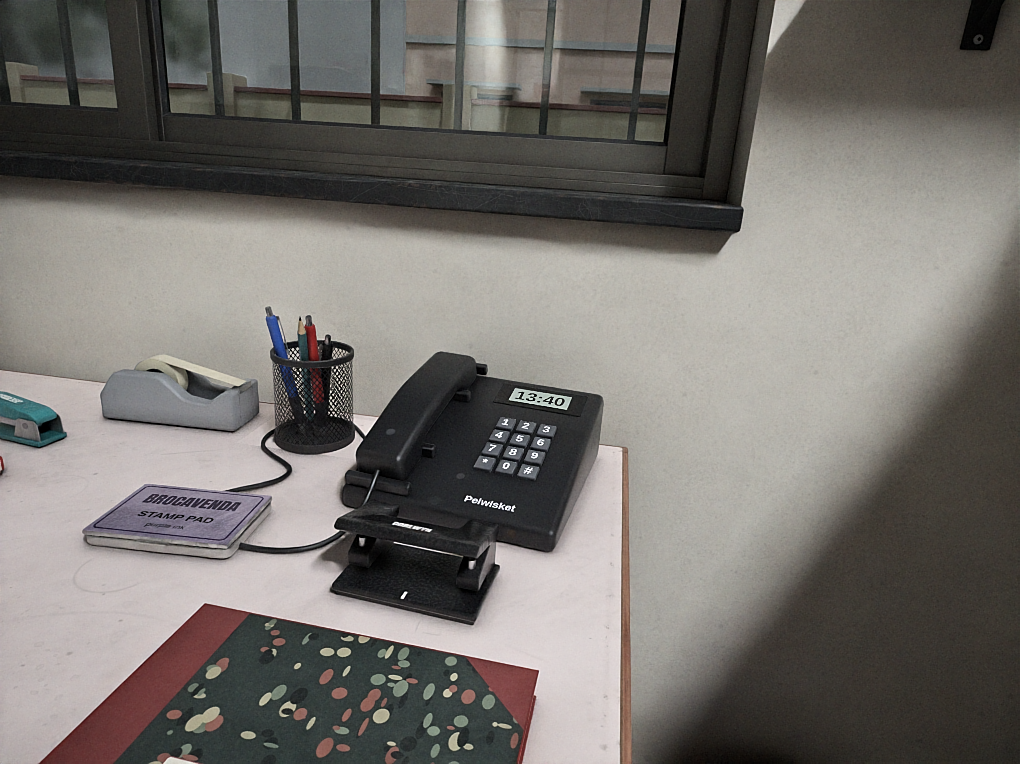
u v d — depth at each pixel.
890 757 0.813
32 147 0.869
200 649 0.365
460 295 0.728
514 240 0.700
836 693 0.799
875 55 0.596
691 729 0.851
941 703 0.779
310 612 0.431
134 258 0.782
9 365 0.859
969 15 0.571
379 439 0.557
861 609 0.761
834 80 0.607
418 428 0.568
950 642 0.754
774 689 0.812
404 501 0.542
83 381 0.810
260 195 0.710
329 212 0.725
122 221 0.770
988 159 0.605
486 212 0.673
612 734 0.353
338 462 0.643
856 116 0.612
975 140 0.602
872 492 0.717
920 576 0.737
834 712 0.808
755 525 0.751
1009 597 0.727
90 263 0.794
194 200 0.747
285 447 0.657
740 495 0.743
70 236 0.787
